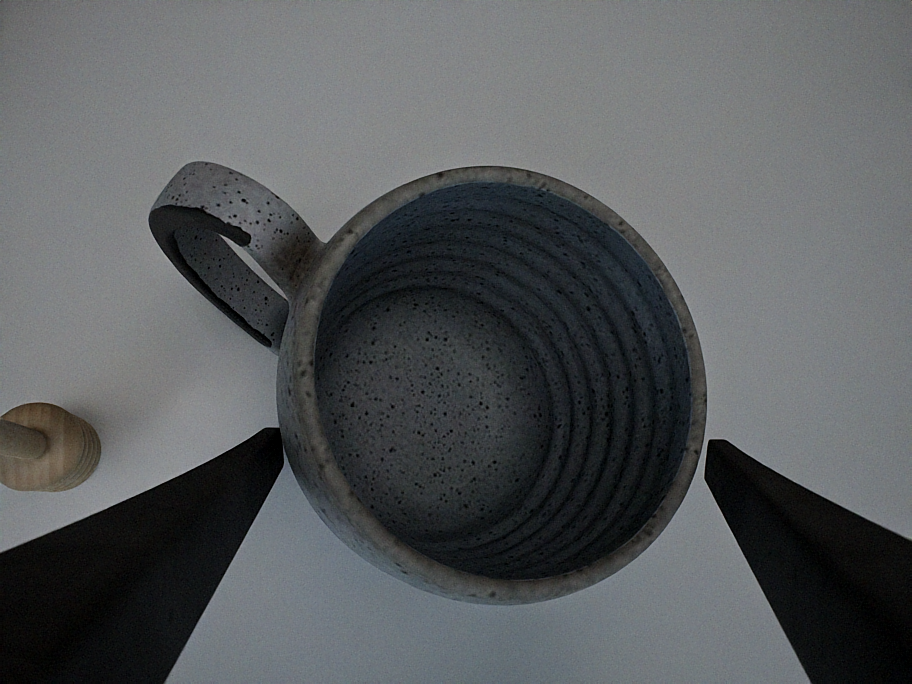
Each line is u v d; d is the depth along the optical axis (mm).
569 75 255
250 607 184
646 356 162
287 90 221
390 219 146
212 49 217
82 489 179
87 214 195
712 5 284
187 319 196
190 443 189
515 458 203
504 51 249
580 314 180
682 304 146
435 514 195
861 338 267
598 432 177
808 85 290
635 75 264
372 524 117
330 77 226
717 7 285
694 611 221
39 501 176
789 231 269
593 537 149
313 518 194
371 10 237
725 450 132
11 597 80
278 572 188
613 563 128
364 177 222
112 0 211
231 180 125
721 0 286
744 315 253
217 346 197
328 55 228
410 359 206
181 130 208
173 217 129
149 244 198
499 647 201
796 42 294
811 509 105
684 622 219
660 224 251
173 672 176
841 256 273
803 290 264
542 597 124
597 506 161
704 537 228
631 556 130
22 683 67
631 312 162
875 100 300
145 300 194
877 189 288
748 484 118
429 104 235
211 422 192
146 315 193
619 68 262
